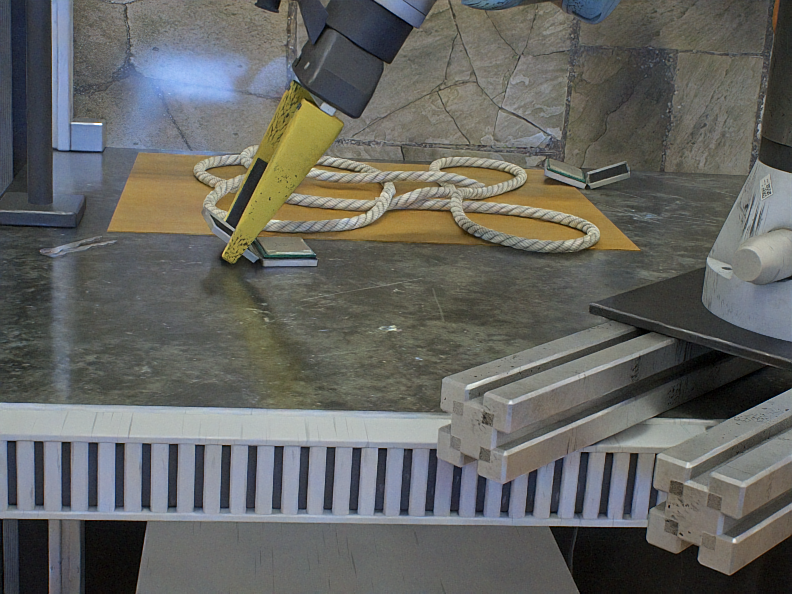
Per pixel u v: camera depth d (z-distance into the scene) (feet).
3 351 2.435
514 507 2.241
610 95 4.384
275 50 4.237
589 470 2.238
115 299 2.770
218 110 4.272
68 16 4.054
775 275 2.196
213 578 3.608
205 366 2.428
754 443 1.937
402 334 2.673
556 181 4.188
